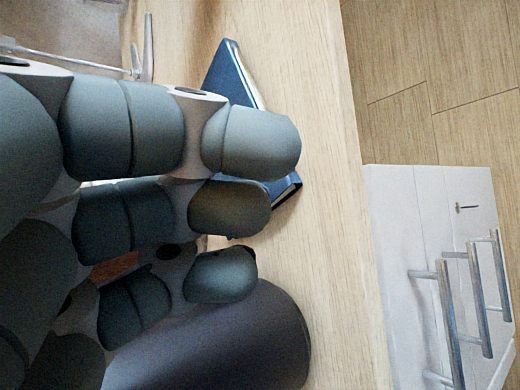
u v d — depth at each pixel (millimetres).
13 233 60
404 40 853
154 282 100
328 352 267
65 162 59
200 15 412
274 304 272
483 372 488
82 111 57
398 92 879
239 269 108
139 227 87
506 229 698
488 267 581
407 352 325
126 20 712
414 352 336
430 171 433
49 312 59
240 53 327
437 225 427
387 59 898
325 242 260
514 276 693
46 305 58
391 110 900
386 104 911
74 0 746
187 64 458
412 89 846
